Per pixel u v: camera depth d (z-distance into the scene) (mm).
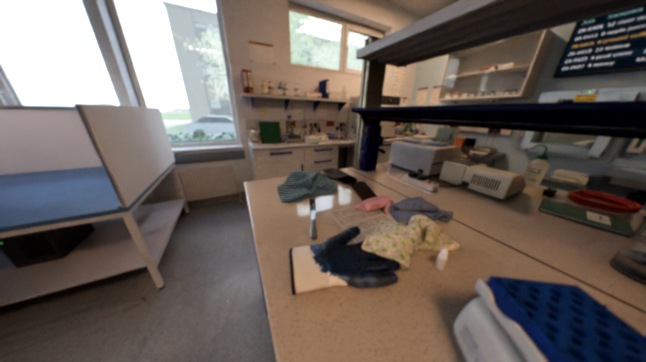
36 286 1019
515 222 614
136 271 1403
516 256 462
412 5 2714
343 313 322
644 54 1451
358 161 1148
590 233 559
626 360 153
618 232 556
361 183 900
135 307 1144
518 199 791
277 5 2060
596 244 509
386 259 422
